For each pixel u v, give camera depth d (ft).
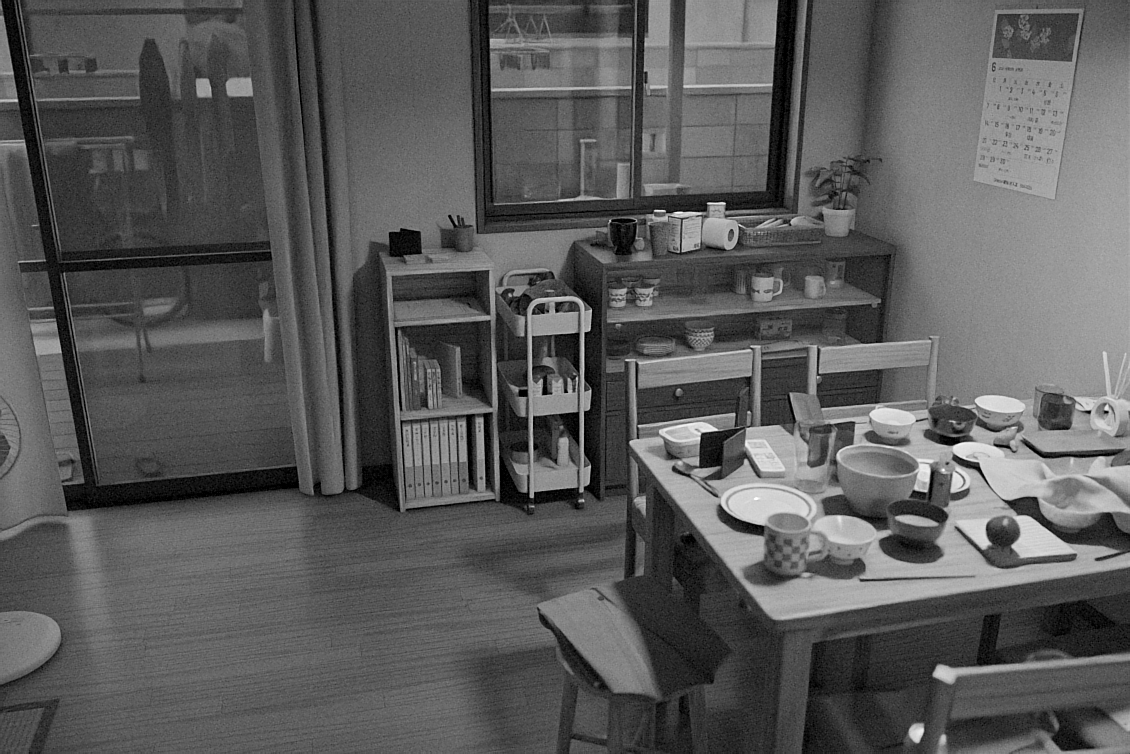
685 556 7.955
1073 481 6.490
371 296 11.891
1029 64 9.707
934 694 4.549
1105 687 4.671
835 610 5.621
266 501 12.089
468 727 8.196
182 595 10.103
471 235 11.622
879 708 6.168
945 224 11.235
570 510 11.840
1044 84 9.535
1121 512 6.283
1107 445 7.727
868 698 6.260
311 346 11.473
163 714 8.357
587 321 11.130
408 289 11.914
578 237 12.270
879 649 9.189
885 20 12.027
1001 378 10.528
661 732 8.129
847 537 6.237
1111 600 9.272
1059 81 9.343
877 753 5.787
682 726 8.197
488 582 10.324
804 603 5.684
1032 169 9.796
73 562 10.727
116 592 10.158
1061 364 9.652
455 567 10.610
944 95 11.052
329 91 10.659
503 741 8.035
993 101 10.260
